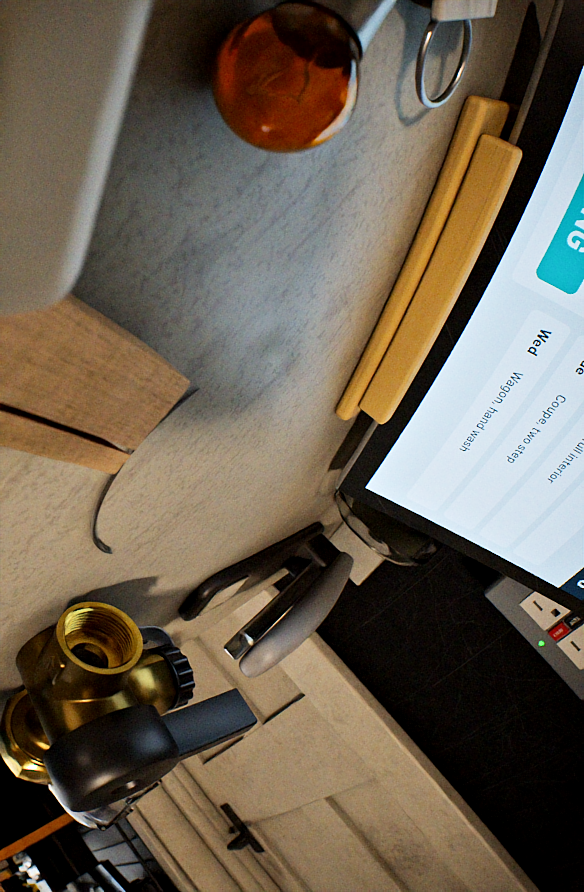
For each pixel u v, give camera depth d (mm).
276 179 102
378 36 86
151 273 102
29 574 160
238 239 108
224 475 194
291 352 158
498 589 296
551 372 153
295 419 199
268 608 290
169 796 1193
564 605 199
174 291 109
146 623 278
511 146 114
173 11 65
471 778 376
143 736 161
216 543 248
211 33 70
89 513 154
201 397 145
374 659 462
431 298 160
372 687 471
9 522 134
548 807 302
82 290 95
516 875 315
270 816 932
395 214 139
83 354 83
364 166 115
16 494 127
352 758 699
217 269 112
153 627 233
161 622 296
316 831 833
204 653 980
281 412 185
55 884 1098
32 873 1238
